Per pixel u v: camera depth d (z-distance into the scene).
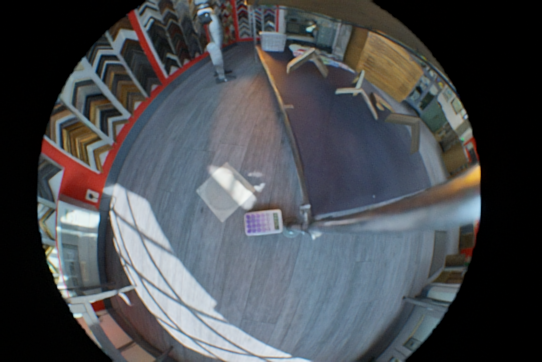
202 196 0.543
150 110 0.746
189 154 0.612
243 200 0.532
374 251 0.430
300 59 0.328
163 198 0.548
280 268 0.449
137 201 0.550
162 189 0.562
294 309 0.387
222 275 0.446
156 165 0.609
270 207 0.520
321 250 0.460
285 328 0.354
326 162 0.284
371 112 0.357
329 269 0.433
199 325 0.356
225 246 0.481
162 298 0.393
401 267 0.364
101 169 0.422
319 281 0.421
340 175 0.273
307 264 0.447
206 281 0.437
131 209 0.537
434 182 0.495
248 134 0.628
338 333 0.300
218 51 0.524
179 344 0.279
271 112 0.675
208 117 0.689
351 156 0.288
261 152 0.593
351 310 0.345
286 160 0.577
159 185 0.570
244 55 1.125
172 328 0.326
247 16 0.708
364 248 0.442
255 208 0.521
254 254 0.470
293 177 0.553
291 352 0.285
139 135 0.723
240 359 0.271
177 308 0.382
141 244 0.478
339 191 0.263
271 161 0.578
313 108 0.343
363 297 0.360
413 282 0.283
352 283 0.398
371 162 0.283
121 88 0.321
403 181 0.261
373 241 0.446
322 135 0.308
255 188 0.544
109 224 0.509
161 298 0.392
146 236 0.492
